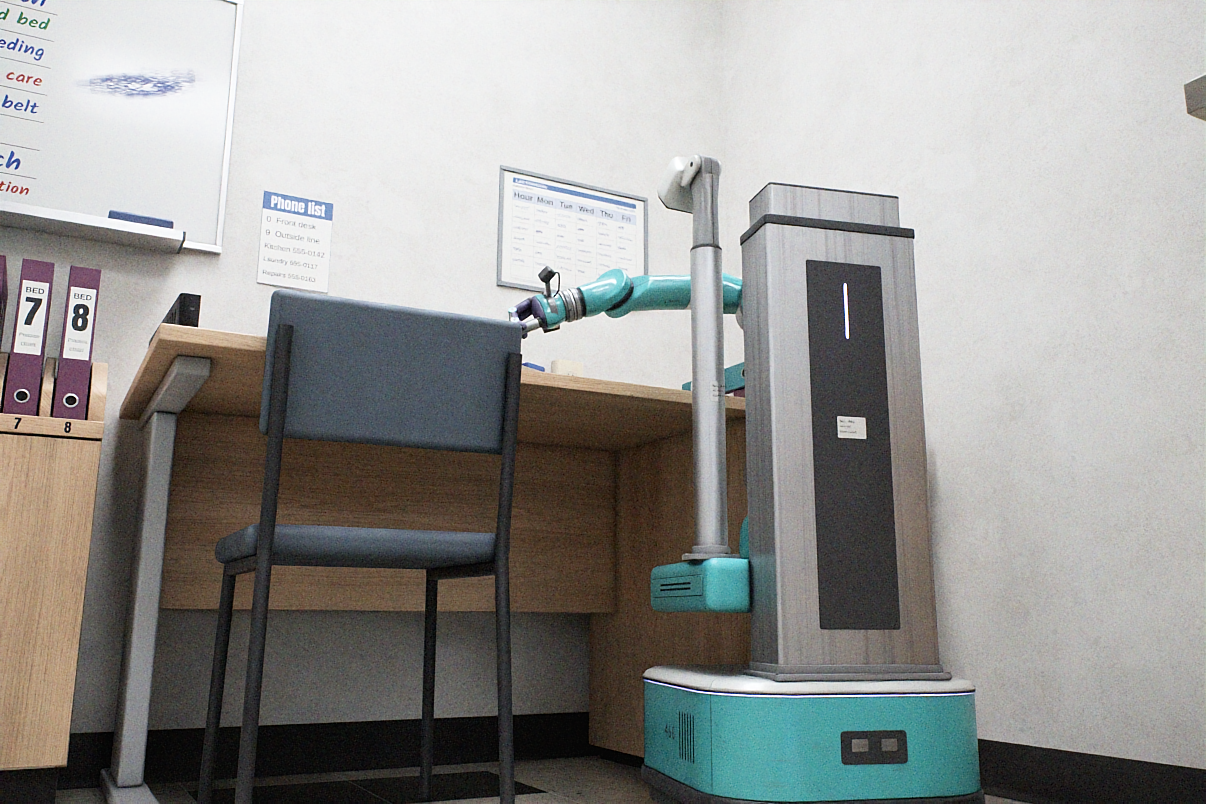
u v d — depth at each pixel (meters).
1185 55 1.777
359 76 2.502
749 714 1.402
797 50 2.755
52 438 1.741
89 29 2.206
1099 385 1.856
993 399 2.061
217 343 1.515
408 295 2.458
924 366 2.233
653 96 2.924
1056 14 2.025
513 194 2.643
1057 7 2.025
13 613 1.668
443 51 2.626
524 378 1.745
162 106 2.250
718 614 2.027
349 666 2.235
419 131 2.552
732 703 1.416
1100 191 1.896
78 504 1.741
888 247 1.604
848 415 1.525
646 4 2.974
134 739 1.742
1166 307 1.759
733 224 2.933
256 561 1.449
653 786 1.635
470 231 2.568
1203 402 1.685
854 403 1.532
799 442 1.500
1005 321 2.055
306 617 2.210
